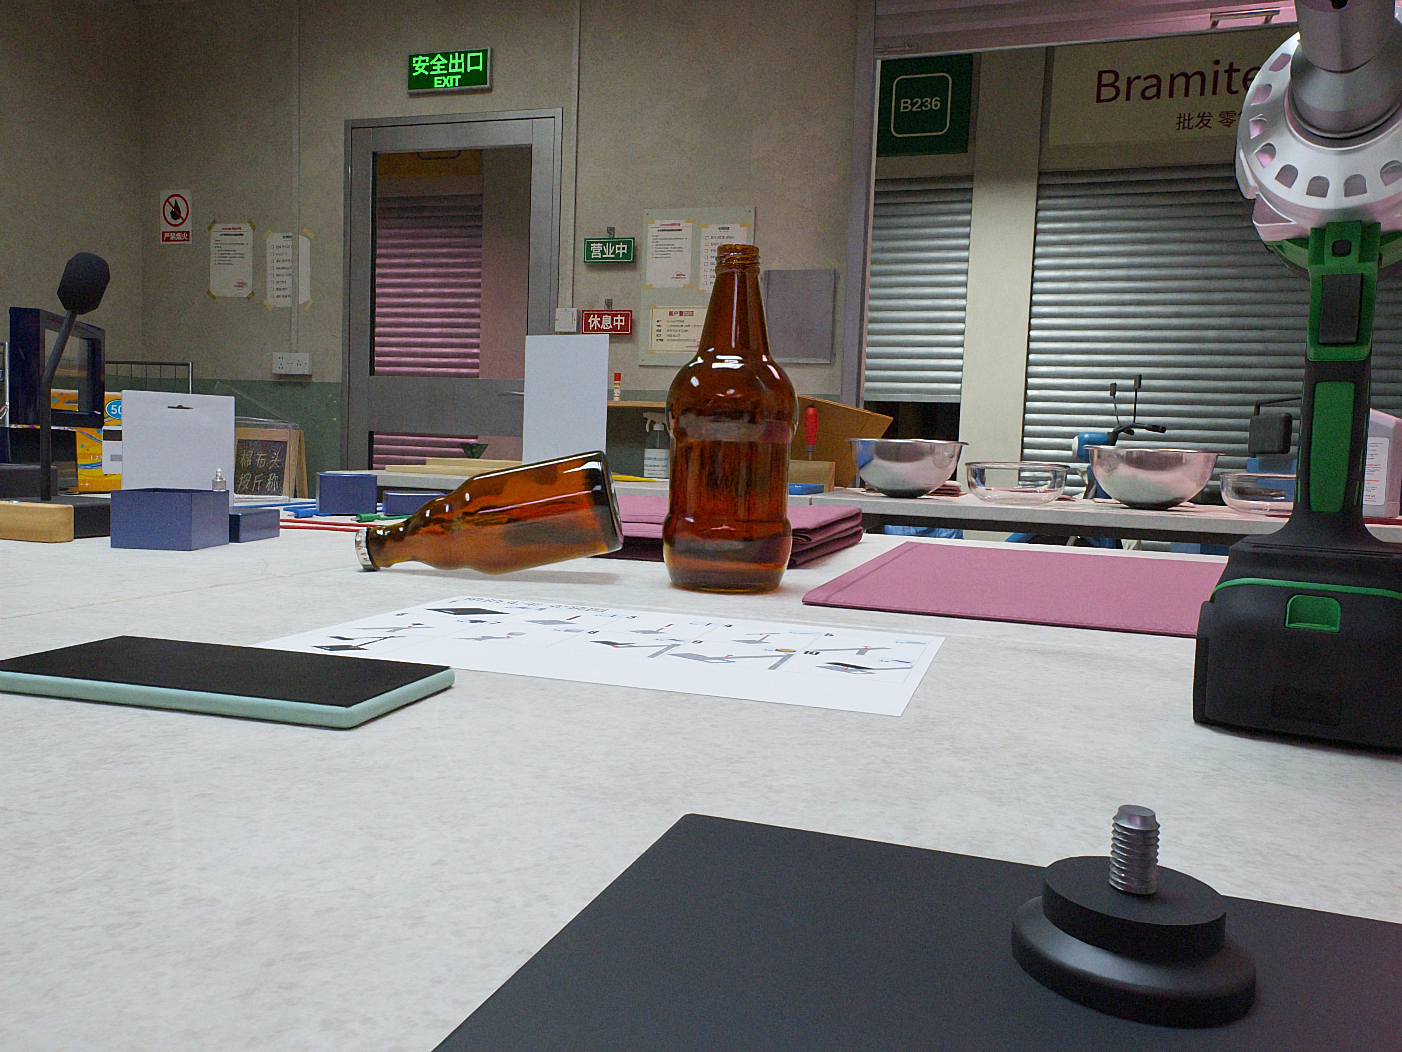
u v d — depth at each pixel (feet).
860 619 2.143
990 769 1.158
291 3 14.469
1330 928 0.713
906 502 7.281
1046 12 11.366
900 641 1.902
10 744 1.124
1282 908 0.740
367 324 14.372
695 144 12.859
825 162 12.395
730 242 12.755
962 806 1.033
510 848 0.884
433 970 0.681
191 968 0.675
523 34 13.468
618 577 2.654
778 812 0.995
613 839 0.912
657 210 13.016
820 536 3.145
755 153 12.641
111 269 14.986
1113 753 1.242
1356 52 0.927
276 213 14.717
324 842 0.884
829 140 12.369
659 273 13.047
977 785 1.101
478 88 13.619
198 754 1.108
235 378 15.063
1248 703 1.332
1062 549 3.964
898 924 0.687
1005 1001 0.597
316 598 2.148
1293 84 1.054
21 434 4.063
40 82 13.879
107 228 14.895
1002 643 1.935
